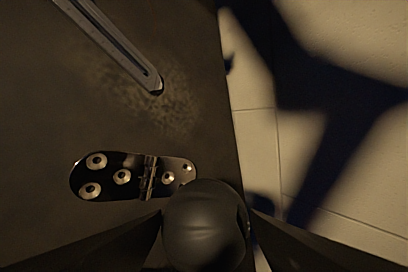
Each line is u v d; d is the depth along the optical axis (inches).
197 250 3.43
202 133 9.13
